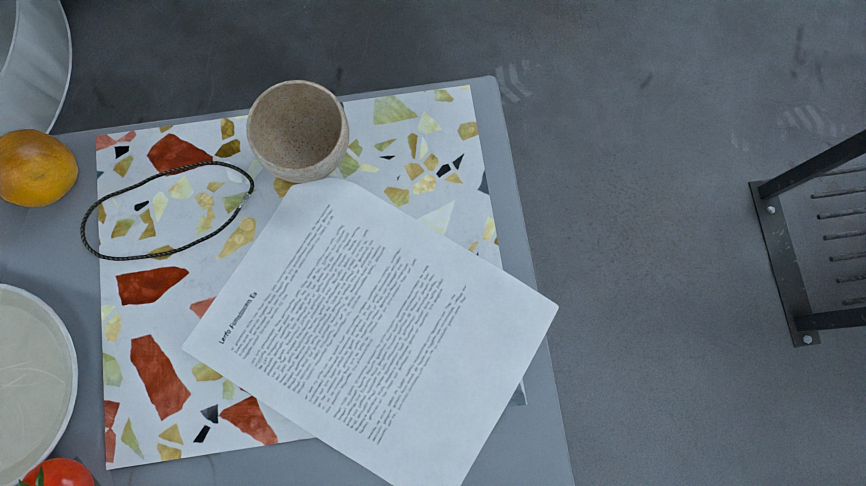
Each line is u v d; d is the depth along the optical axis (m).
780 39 1.415
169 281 0.538
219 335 0.527
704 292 1.284
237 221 0.550
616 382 1.243
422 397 0.516
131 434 0.509
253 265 0.541
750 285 1.287
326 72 1.395
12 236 0.551
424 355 0.524
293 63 1.400
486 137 0.572
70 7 1.431
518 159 1.349
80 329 0.532
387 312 0.532
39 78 1.278
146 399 0.516
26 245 0.549
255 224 0.550
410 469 0.506
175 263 0.542
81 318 0.534
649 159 1.349
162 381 0.519
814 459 1.210
